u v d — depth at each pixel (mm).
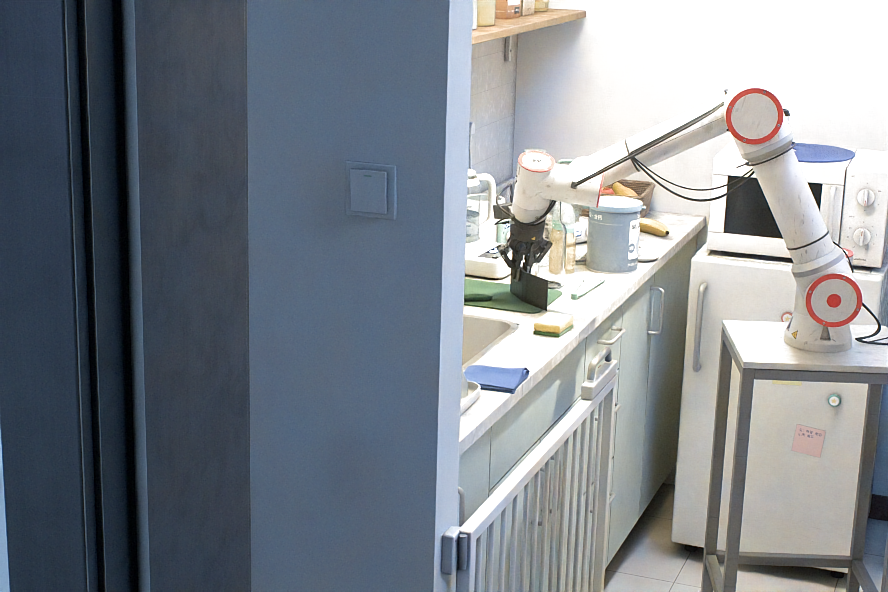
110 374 1075
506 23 3831
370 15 2235
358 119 2282
